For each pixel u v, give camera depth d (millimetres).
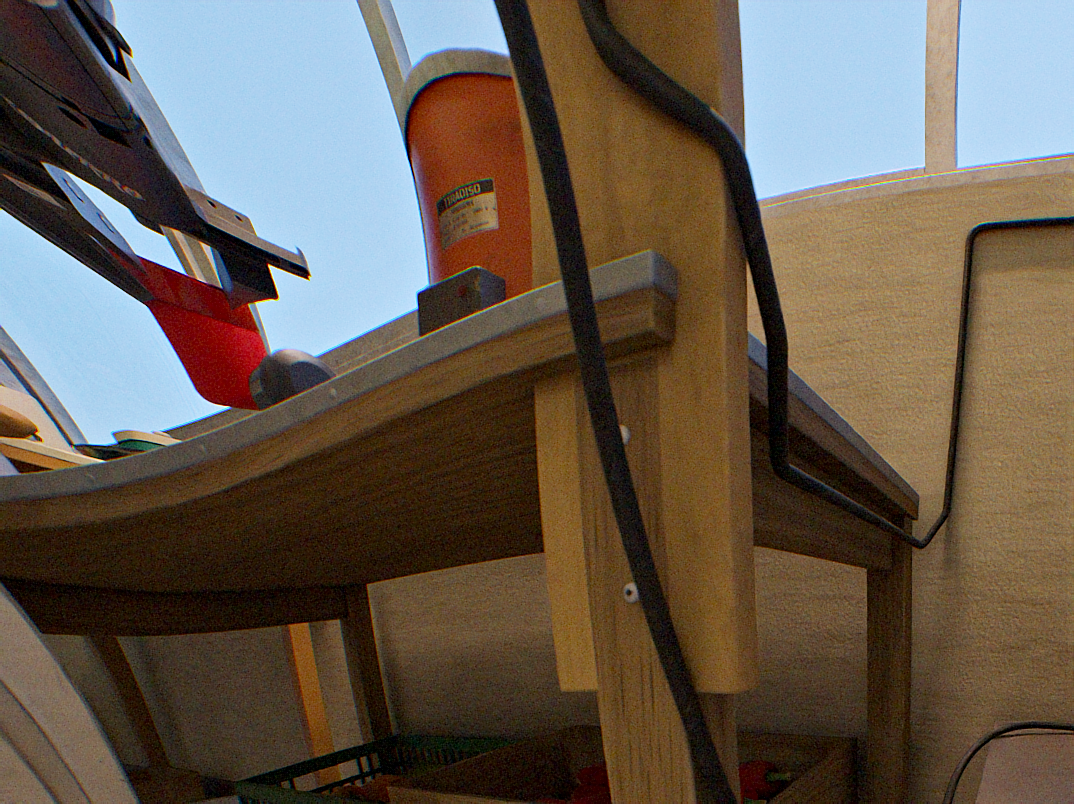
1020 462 611
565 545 219
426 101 301
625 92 153
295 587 772
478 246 324
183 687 1325
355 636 906
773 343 200
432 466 289
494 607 878
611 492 177
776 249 593
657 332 171
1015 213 513
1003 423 602
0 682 219
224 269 408
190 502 268
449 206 319
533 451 293
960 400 605
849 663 746
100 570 453
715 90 146
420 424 220
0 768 217
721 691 221
